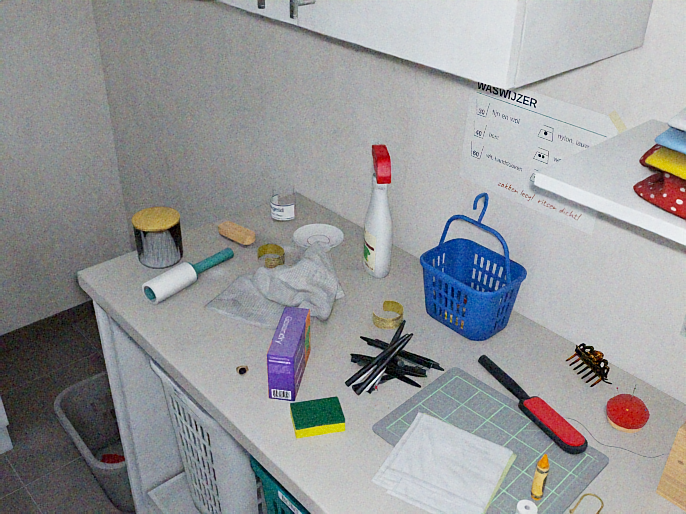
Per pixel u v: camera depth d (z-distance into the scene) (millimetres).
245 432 1118
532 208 1297
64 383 2543
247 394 1191
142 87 2327
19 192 2490
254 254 1576
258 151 1930
